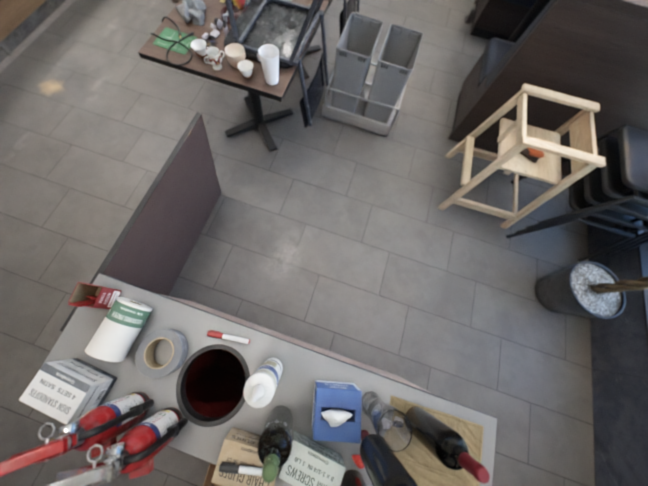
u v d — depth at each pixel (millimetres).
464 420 801
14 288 1633
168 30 1390
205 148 1324
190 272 1728
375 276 1792
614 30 1299
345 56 1680
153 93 2192
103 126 2057
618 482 1386
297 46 1218
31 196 1835
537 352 1691
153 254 1221
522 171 1520
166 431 664
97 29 2392
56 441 515
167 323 842
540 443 1526
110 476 497
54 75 2193
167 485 1365
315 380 805
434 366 1628
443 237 1917
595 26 1309
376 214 1946
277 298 1707
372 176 2052
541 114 1782
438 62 2512
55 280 1663
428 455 766
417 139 2196
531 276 1858
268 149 2077
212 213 1873
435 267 1838
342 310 1706
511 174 2135
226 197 1920
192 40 1377
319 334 1650
